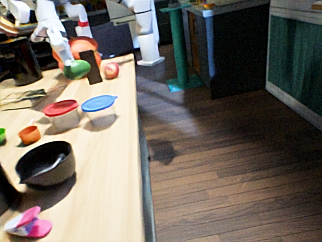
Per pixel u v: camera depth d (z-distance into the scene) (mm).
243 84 2764
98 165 681
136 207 529
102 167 670
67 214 549
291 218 1396
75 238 491
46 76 1598
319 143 1880
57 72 1638
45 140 861
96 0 5511
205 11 2364
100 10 5074
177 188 1738
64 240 492
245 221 1430
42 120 1012
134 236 470
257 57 2631
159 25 5291
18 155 806
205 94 2972
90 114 980
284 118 2242
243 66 2664
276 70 2503
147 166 1606
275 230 1352
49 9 895
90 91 1211
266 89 2780
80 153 750
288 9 2107
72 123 939
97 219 521
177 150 2114
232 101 2695
